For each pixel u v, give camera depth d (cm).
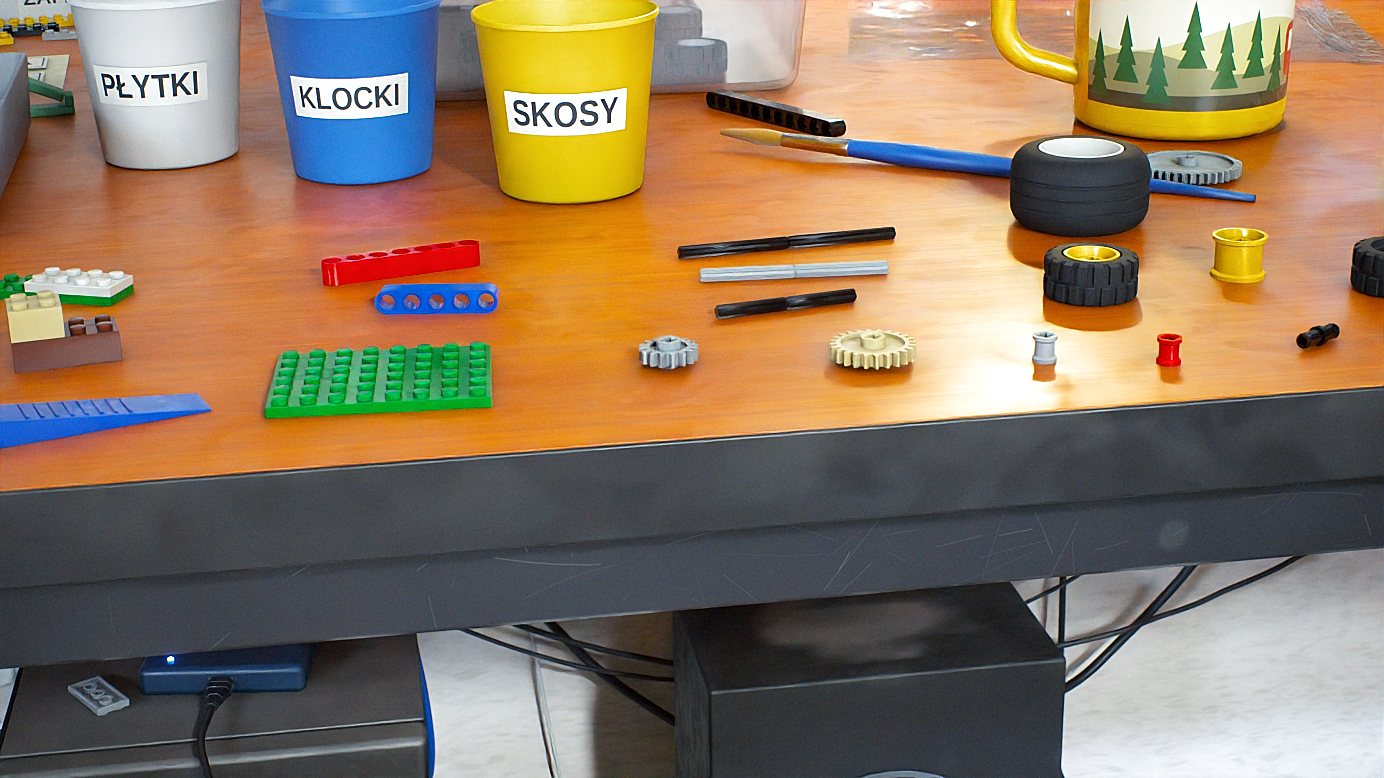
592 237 78.2
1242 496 66.0
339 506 57.8
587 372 64.2
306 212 82.3
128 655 61.9
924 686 134.9
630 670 159.3
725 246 75.5
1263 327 67.0
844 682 133.9
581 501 58.9
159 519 57.1
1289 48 91.1
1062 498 61.2
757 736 134.2
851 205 81.7
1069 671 165.3
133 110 88.0
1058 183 76.0
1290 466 62.1
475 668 157.2
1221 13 87.9
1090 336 66.5
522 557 62.9
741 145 91.3
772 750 134.7
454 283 70.4
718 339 66.9
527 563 63.0
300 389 62.3
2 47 116.3
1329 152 88.2
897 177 85.6
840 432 59.4
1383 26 114.2
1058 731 137.5
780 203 82.2
